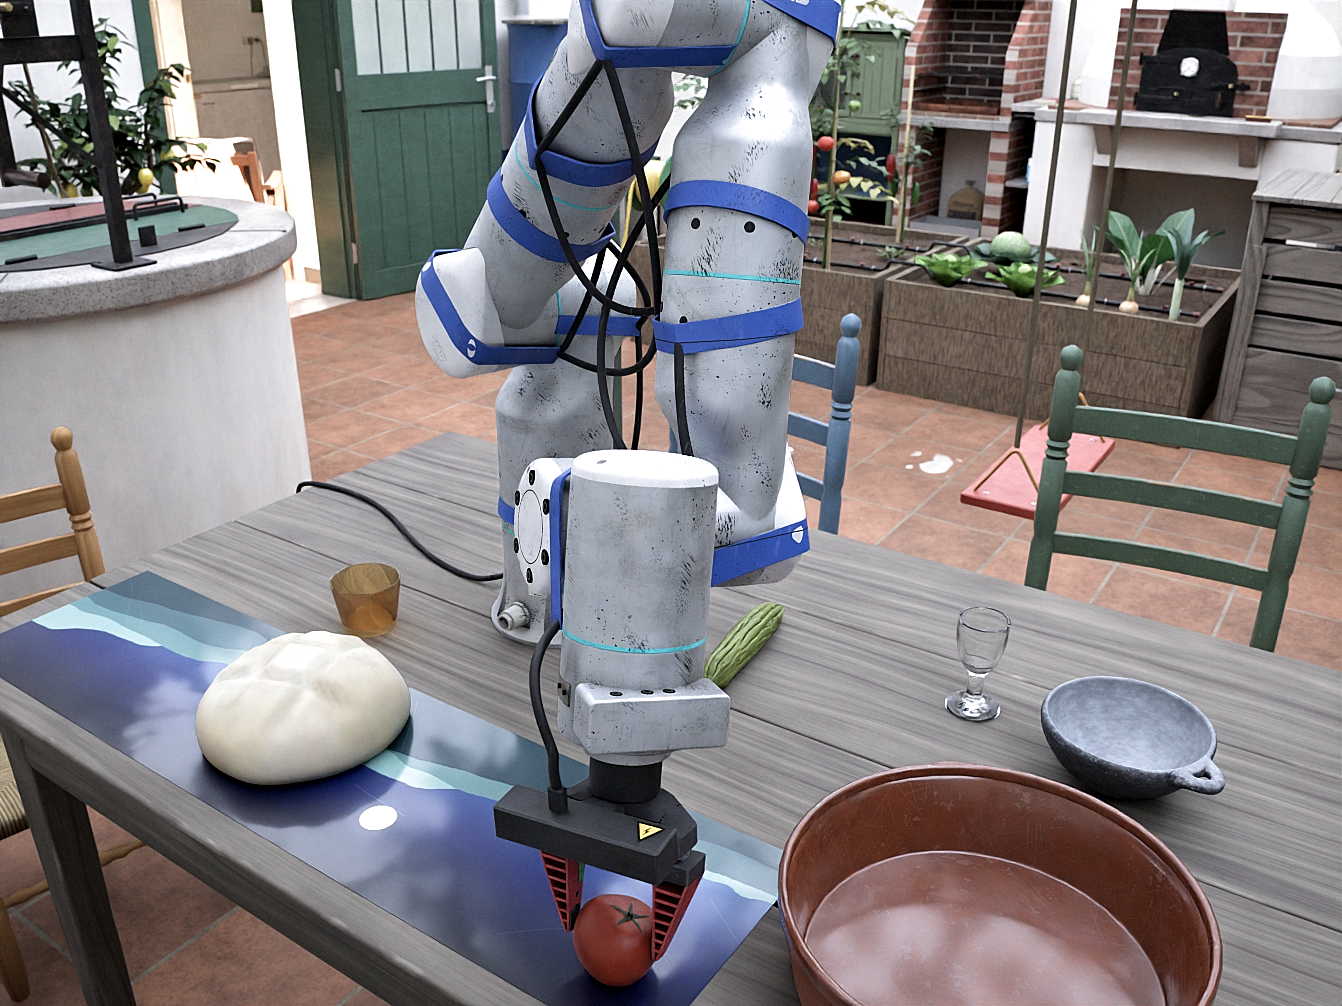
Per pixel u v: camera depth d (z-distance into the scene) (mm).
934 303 4215
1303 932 857
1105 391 3968
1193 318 3935
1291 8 5414
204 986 1758
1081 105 5874
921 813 923
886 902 881
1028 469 2259
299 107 5723
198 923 1881
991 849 927
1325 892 896
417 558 1438
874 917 866
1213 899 891
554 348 1117
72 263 2460
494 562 1428
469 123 5883
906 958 829
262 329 2808
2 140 2096
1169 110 5533
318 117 5466
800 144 812
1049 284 4036
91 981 1406
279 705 1019
